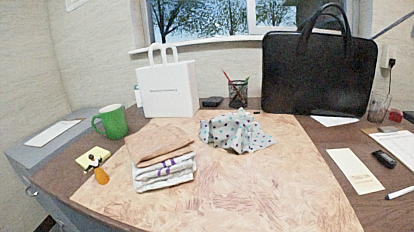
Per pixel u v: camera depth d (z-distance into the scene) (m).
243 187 0.254
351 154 0.278
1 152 0.501
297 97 0.468
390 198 0.152
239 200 0.230
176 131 0.343
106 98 0.907
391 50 0.427
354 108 0.413
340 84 0.401
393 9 0.365
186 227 0.194
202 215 0.211
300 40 0.391
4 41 0.469
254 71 0.673
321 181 0.234
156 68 0.499
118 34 0.712
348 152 0.286
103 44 0.751
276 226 0.179
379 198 0.164
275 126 0.441
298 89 0.457
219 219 0.203
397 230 0.108
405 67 0.449
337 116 0.450
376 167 0.224
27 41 0.617
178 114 0.557
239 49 0.646
